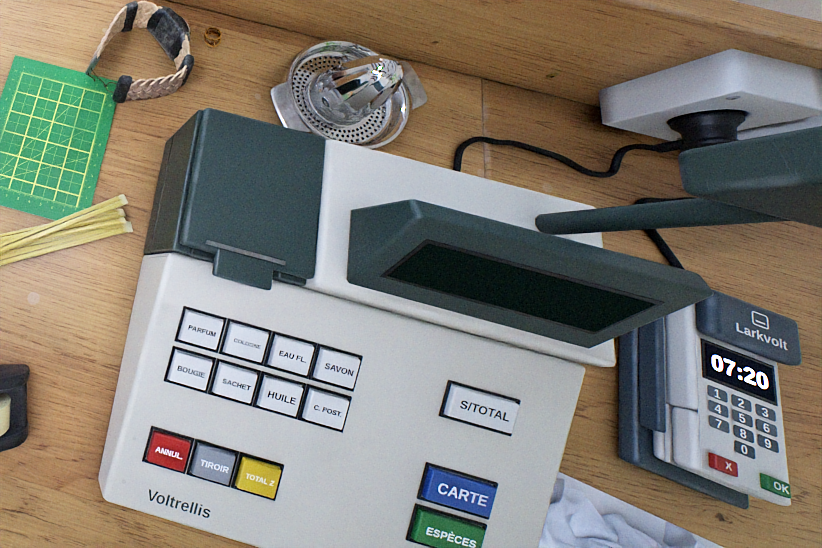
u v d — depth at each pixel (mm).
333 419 276
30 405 332
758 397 313
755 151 168
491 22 361
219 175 285
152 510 284
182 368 281
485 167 405
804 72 320
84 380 339
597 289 231
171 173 340
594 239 283
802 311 373
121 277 363
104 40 384
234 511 282
